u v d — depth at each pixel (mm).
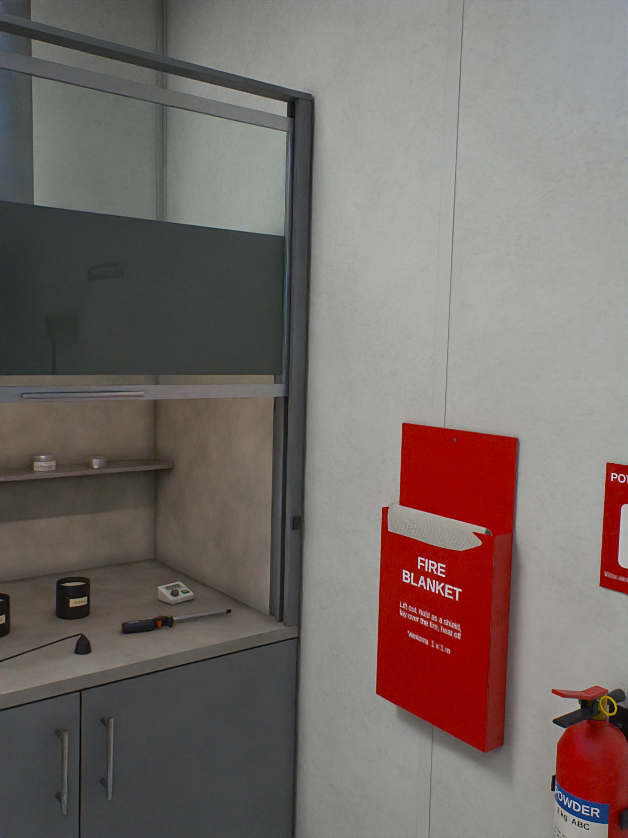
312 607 1942
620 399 1277
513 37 1417
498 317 1462
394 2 1647
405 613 1604
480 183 1485
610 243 1281
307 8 1873
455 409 1553
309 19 1868
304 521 1955
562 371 1359
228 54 2148
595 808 1210
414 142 1615
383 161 1688
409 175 1629
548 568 1396
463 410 1537
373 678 1773
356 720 1825
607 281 1287
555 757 1401
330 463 1866
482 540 1439
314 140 1870
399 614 1618
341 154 1795
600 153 1290
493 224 1464
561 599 1378
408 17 1617
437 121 1564
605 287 1291
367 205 1732
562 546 1372
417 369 1630
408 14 1616
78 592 1967
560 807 1250
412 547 1581
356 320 1774
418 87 1601
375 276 1720
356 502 1797
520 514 1439
